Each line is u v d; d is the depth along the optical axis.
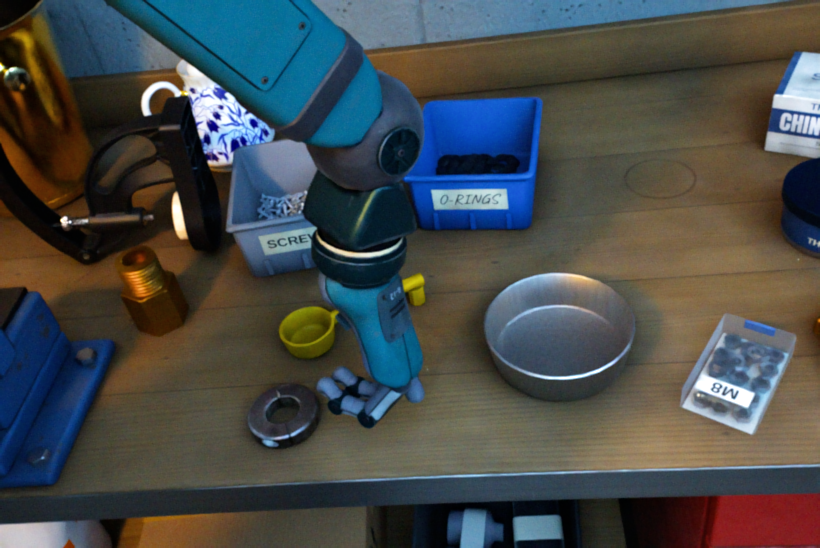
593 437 0.660
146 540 1.232
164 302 0.799
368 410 0.627
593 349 0.724
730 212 0.844
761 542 0.752
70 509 0.706
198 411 0.738
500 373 0.711
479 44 1.050
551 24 1.053
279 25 0.410
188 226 0.855
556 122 1.015
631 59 1.056
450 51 1.058
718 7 1.031
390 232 0.529
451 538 1.332
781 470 0.628
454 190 0.840
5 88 0.892
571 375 0.706
